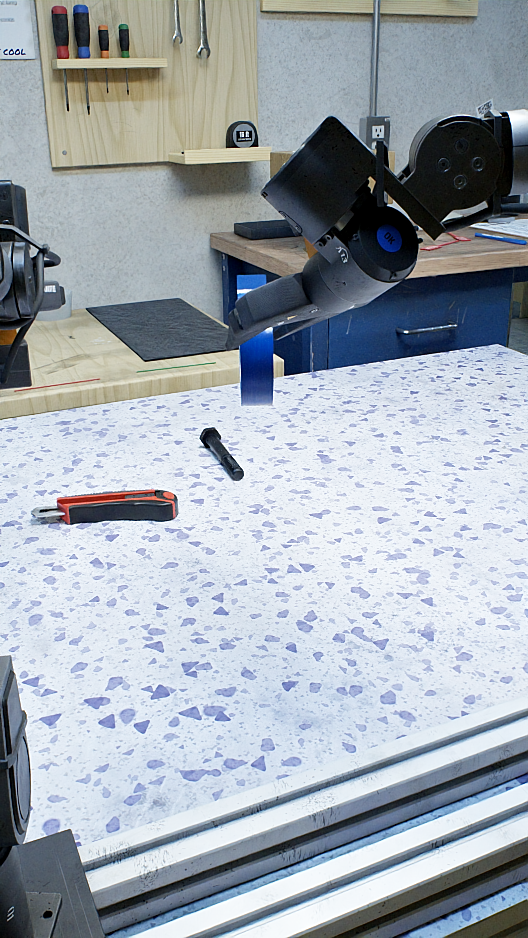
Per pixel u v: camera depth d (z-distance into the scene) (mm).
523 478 1140
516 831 546
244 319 679
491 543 978
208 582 911
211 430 1243
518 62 2258
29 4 1751
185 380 1536
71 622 845
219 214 2086
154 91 1901
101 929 479
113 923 525
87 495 1057
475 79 2227
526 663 772
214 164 2035
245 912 495
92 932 477
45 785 644
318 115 2093
